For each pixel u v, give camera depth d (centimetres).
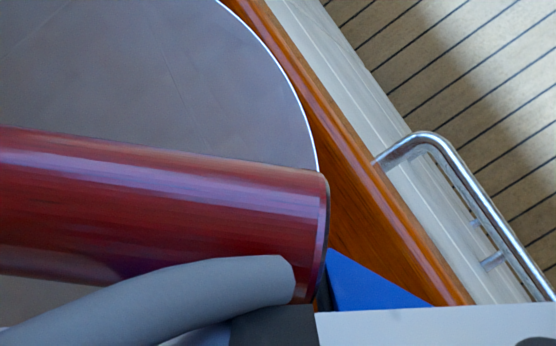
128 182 9.5
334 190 21.7
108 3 16.4
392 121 69.9
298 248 9.6
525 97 103.4
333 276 11.3
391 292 10.3
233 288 6.2
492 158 105.4
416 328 6.2
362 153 22.2
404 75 108.7
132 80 16.4
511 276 85.2
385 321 6.4
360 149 22.3
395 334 6.1
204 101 16.6
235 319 6.3
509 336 6.0
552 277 103.7
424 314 6.5
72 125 16.1
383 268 21.4
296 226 9.6
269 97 16.8
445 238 40.8
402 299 10.0
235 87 16.7
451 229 49.0
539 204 103.7
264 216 9.6
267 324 6.2
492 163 105.4
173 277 5.8
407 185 40.8
